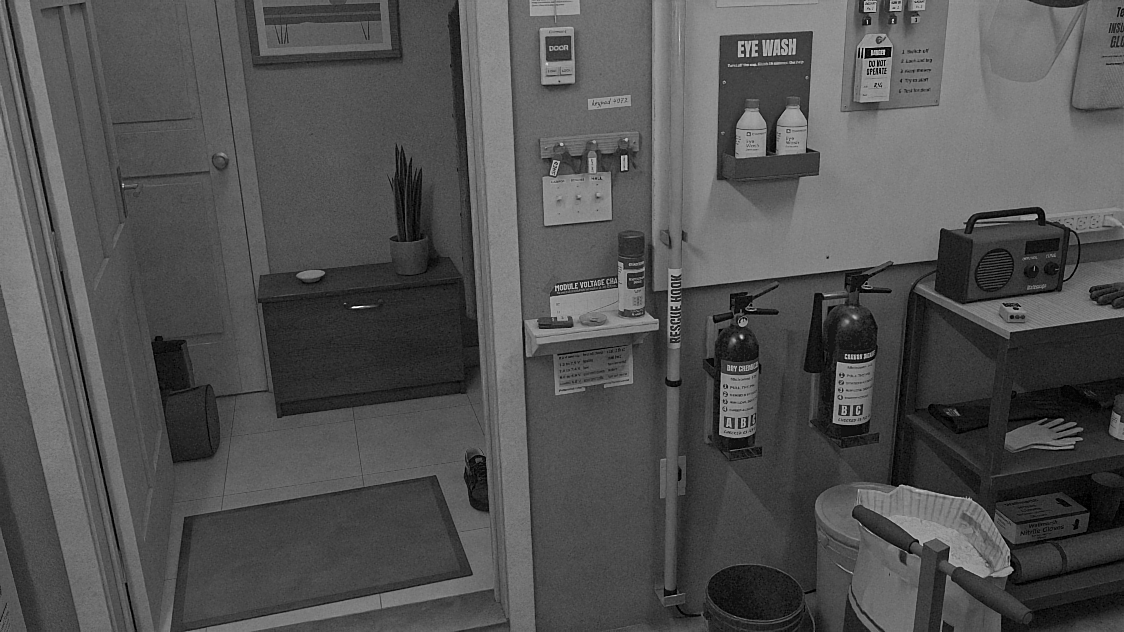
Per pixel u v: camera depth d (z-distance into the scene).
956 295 2.380
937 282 2.447
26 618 2.203
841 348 2.381
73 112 2.363
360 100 3.720
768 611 2.529
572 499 2.483
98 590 2.210
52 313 2.033
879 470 2.716
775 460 2.611
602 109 2.184
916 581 1.972
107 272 2.469
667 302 2.378
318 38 3.603
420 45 3.714
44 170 2.056
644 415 2.461
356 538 2.907
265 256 3.792
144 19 3.432
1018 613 1.426
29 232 1.952
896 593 2.029
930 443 2.734
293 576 2.731
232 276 3.788
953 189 2.470
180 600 2.638
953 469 2.786
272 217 3.770
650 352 2.409
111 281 2.513
